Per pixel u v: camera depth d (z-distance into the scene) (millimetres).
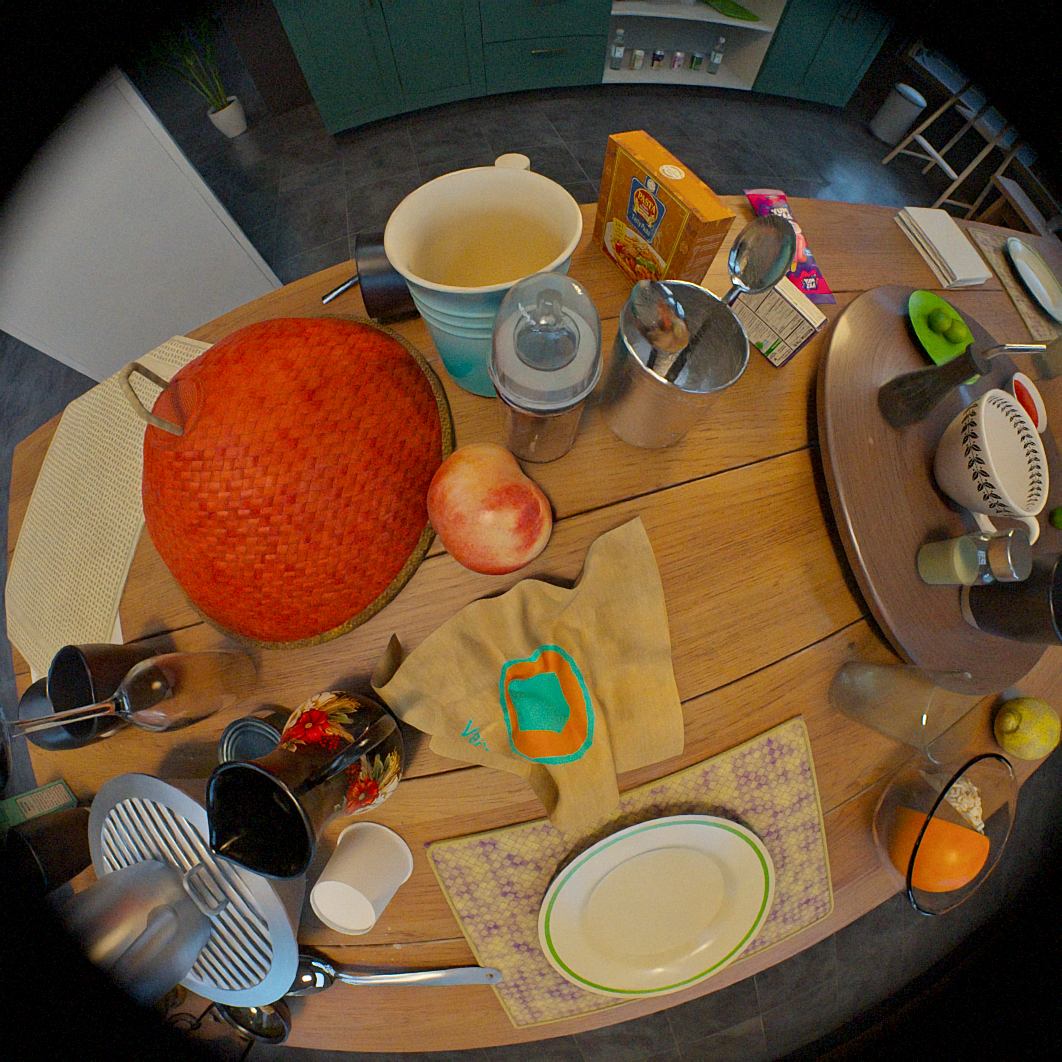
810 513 326
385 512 279
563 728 255
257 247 1275
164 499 207
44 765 266
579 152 1360
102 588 305
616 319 357
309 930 254
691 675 303
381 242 279
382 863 242
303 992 223
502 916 261
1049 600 171
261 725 264
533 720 253
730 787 282
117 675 223
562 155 1354
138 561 314
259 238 1285
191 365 216
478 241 270
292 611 268
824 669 302
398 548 295
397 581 302
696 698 301
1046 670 293
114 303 647
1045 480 208
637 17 1249
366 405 264
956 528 282
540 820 278
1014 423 230
